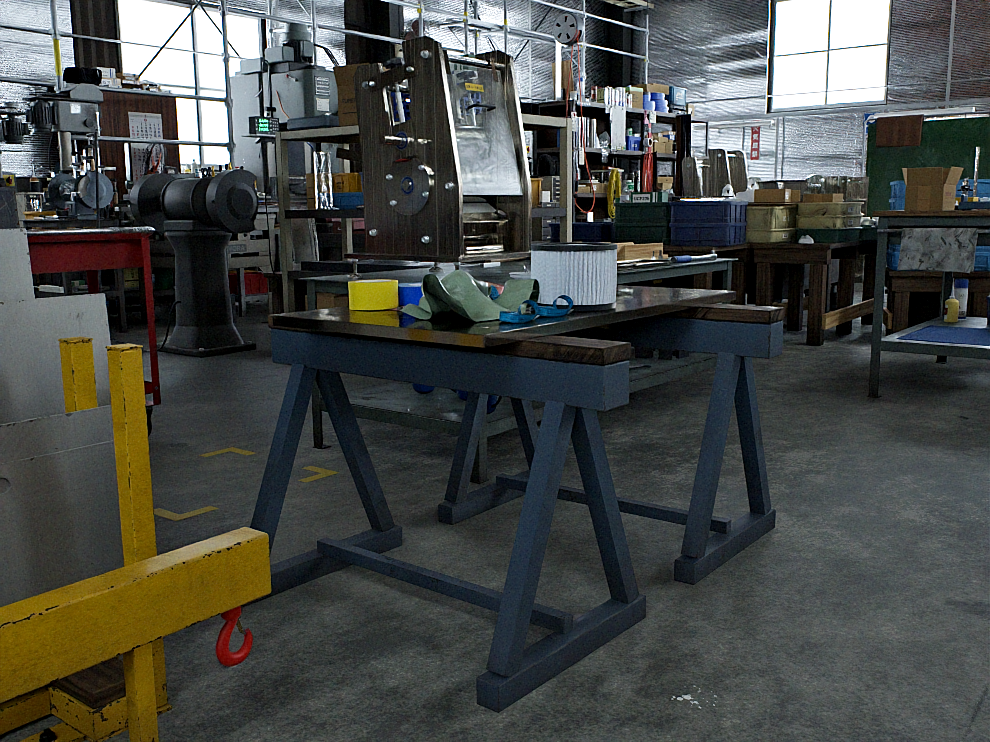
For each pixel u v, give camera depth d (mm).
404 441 3594
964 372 4913
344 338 2086
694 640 1926
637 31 16416
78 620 1288
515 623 1677
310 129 5192
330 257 9457
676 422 3857
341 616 2058
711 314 2299
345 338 2084
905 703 1675
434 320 1897
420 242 3174
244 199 5563
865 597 2127
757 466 2468
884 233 4175
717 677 1775
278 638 1956
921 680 1755
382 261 5388
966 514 2683
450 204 3070
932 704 1671
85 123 7926
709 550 2281
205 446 3552
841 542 2473
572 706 1678
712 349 2316
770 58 15109
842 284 6336
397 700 1705
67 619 1275
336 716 1653
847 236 6032
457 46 13589
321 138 5584
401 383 3751
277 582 2177
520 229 3371
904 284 5764
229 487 3024
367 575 2287
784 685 1742
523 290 2015
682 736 1579
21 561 1586
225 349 5811
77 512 1660
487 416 3143
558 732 1595
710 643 1912
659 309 2158
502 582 2235
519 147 3324
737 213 5758
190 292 5792
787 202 6106
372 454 3410
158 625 1389
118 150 9086
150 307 3584
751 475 2495
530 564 1693
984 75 13243
